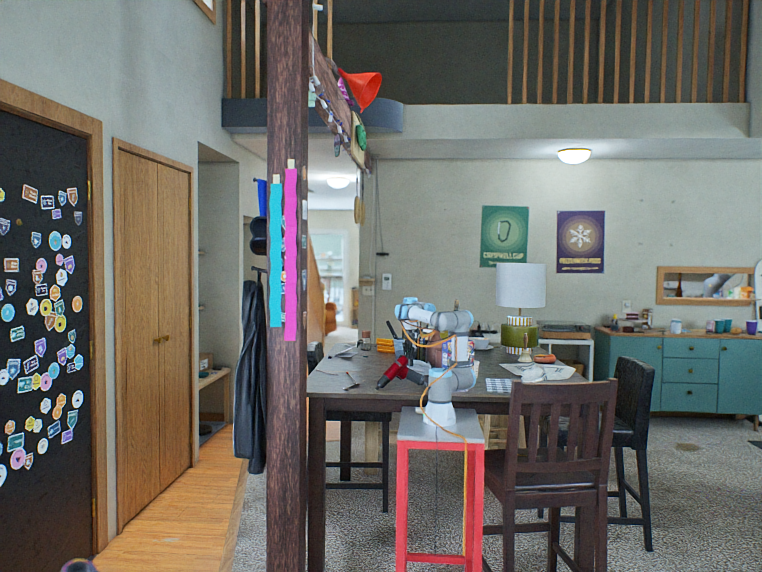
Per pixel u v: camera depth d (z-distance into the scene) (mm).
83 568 1760
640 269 5304
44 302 2371
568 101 4430
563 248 5346
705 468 4028
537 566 2722
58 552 2492
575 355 5391
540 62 4431
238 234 4866
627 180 5270
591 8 7807
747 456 4285
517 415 2077
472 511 2392
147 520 3135
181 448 3757
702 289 7862
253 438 2290
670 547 2918
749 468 4039
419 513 3266
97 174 2714
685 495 3563
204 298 4919
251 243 2331
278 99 2217
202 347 4943
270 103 2220
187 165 3742
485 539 2976
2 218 2127
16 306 2209
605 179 5285
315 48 2573
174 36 3548
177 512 3236
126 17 2978
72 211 2551
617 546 2921
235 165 4836
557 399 2073
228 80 4404
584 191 5305
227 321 4914
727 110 4312
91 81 2676
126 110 2993
